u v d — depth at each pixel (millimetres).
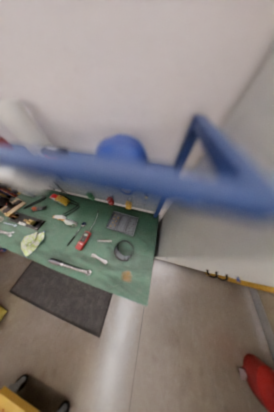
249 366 787
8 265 1290
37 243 764
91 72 267
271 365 815
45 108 384
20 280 1189
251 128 188
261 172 93
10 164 119
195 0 157
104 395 733
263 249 132
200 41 188
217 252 212
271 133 150
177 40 194
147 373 800
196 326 976
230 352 867
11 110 311
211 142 163
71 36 222
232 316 1017
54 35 226
